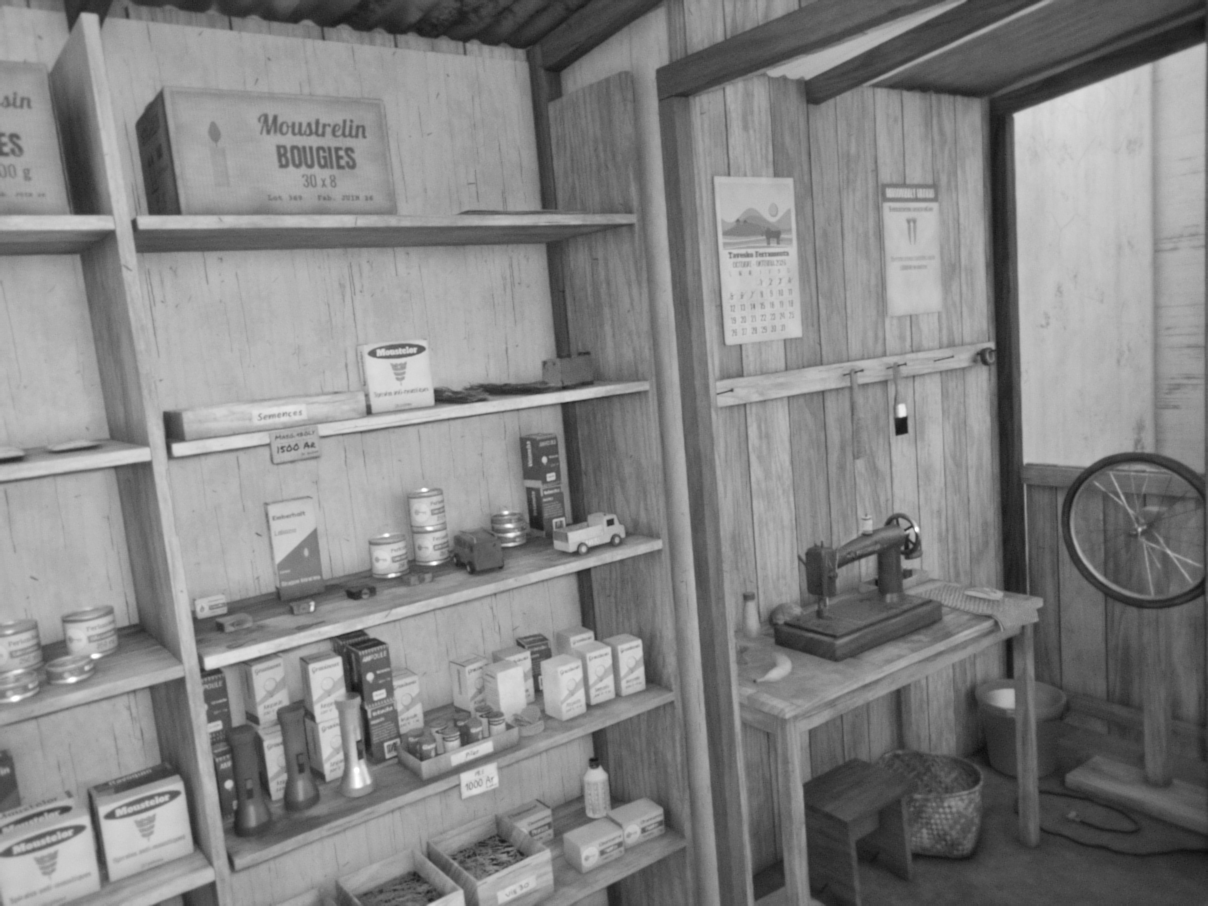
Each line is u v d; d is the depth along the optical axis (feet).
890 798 8.551
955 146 10.322
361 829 6.750
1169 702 9.771
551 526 7.195
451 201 6.870
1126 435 13.250
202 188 5.000
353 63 6.393
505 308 7.181
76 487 5.581
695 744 7.088
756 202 8.629
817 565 7.980
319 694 5.933
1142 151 13.028
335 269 6.402
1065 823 9.584
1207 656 4.023
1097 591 10.673
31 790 5.542
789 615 8.626
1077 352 12.365
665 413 6.784
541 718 6.518
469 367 7.033
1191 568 9.855
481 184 7.003
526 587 7.437
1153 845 9.095
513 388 6.309
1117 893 8.432
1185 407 13.367
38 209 4.604
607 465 7.181
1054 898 8.433
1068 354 12.240
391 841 6.891
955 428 10.631
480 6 6.556
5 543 5.392
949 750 10.916
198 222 4.861
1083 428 12.567
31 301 5.397
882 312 9.780
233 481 6.095
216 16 5.882
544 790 7.650
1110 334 12.829
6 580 5.406
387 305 6.631
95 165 4.797
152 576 5.263
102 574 5.688
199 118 4.971
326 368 6.405
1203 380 13.135
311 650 6.459
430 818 7.065
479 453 7.124
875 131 9.559
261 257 6.116
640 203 6.520
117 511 5.714
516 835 6.805
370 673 6.102
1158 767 9.849
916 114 9.897
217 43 5.890
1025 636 8.914
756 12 5.583
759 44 5.431
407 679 6.607
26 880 4.795
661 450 6.882
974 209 10.593
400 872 6.609
